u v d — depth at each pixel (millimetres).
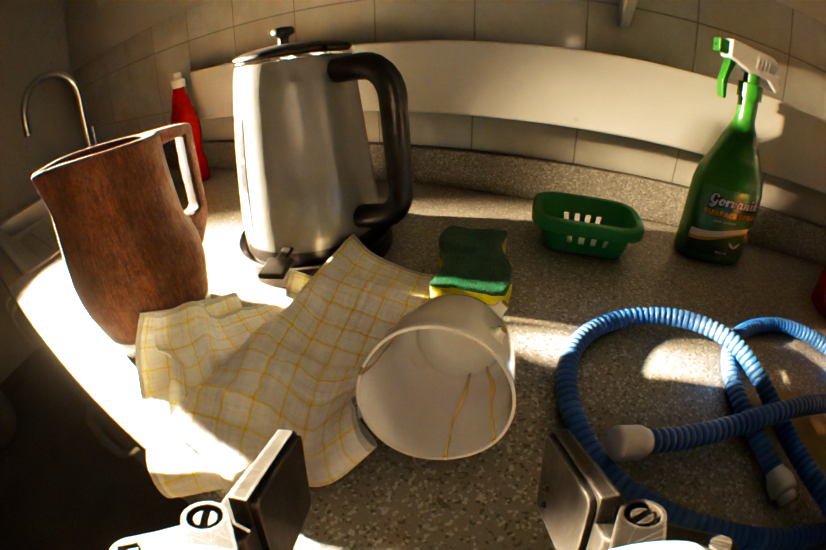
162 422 210
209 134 687
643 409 226
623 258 396
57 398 1107
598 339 289
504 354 177
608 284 354
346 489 188
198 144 612
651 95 368
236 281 361
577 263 387
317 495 183
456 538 164
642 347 277
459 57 426
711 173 338
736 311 307
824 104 285
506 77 421
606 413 227
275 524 77
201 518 62
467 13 428
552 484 97
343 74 280
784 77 302
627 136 406
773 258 397
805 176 320
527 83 417
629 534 58
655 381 246
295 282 326
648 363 262
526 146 503
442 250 361
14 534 512
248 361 220
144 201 218
